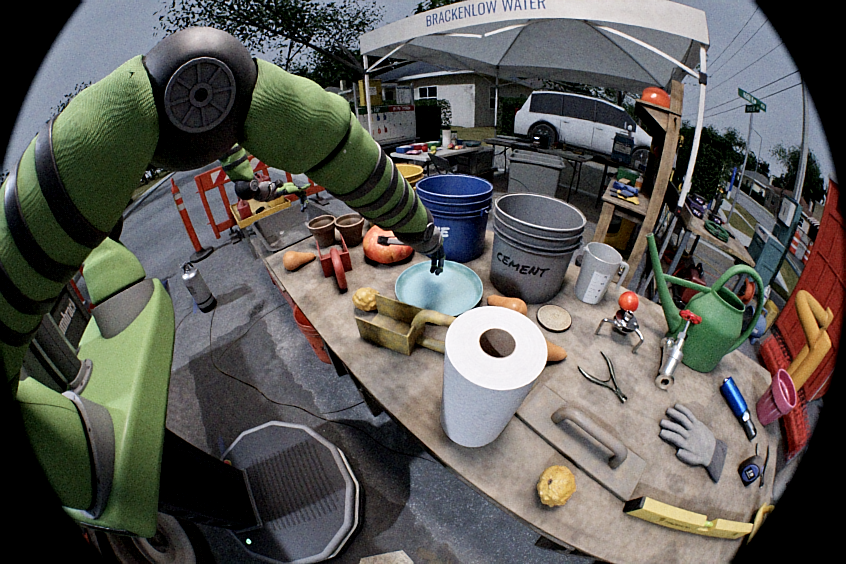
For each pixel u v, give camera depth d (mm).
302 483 649
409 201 334
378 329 523
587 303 627
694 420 258
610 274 549
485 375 245
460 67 3198
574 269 761
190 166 112
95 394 127
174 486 266
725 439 185
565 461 312
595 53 2146
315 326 609
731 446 159
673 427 272
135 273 287
